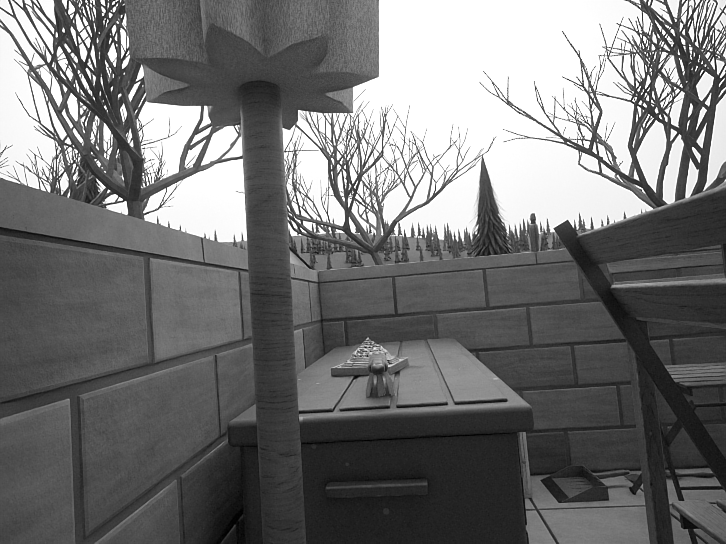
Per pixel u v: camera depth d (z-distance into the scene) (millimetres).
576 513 1546
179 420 741
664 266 1622
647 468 1271
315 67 397
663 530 1255
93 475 537
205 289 878
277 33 367
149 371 676
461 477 736
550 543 1379
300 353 1582
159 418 684
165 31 367
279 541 395
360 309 1998
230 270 1017
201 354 847
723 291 434
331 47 408
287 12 360
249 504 768
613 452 1864
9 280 446
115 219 623
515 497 727
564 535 1417
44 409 475
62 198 529
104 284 586
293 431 406
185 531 731
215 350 909
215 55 368
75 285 535
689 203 410
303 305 1691
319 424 751
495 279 1948
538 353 1914
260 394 404
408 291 1982
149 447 652
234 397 973
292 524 398
